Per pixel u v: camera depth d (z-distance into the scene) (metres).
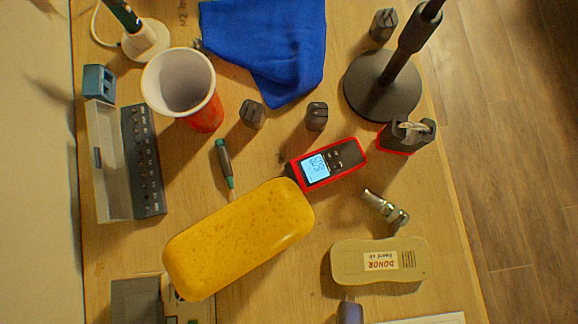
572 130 1.469
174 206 0.519
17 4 0.463
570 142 1.459
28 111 0.450
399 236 0.494
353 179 0.526
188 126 0.493
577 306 1.334
